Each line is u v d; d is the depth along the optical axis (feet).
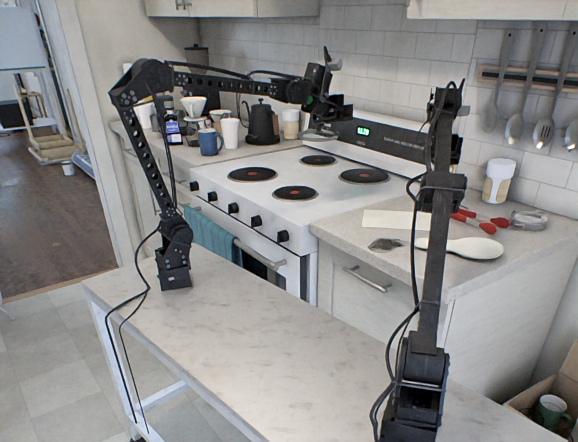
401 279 3.715
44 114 23.949
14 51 17.880
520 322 4.507
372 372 3.411
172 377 7.240
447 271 3.606
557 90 4.092
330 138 5.898
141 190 8.870
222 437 6.213
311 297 5.026
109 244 11.380
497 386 4.972
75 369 7.434
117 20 7.937
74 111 17.117
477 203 4.824
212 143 6.415
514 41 4.309
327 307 4.951
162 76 3.501
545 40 4.098
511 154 4.705
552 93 4.201
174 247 4.247
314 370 3.439
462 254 3.780
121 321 4.188
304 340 3.750
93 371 7.387
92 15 7.706
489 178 4.708
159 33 8.394
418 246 3.912
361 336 3.785
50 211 13.311
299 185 5.465
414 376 2.630
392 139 5.591
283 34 6.865
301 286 4.926
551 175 4.458
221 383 3.335
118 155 8.976
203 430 6.321
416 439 2.711
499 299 4.003
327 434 2.923
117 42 8.089
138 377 7.251
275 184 5.509
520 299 4.253
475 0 3.486
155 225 8.923
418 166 5.364
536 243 4.002
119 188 9.281
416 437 2.702
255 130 6.913
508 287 3.993
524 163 4.629
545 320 4.866
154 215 8.757
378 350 3.628
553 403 4.859
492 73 4.512
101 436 6.258
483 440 2.865
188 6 6.850
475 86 4.762
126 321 4.055
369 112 5.936
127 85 3.408
